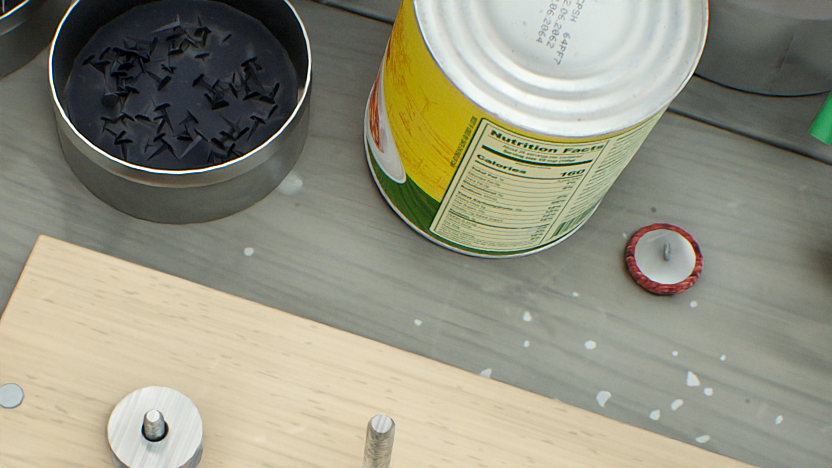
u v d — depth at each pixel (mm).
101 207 585
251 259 578
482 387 543
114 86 585
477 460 535
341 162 592
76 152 572
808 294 576
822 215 587
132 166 556
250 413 539
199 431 525
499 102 483
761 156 595
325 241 581
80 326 549
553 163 500
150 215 579
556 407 541
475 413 540
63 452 534
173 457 522
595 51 488
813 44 573
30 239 580
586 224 584
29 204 585
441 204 550
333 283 576
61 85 593
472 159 511
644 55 489
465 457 535
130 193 571
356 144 594
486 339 569
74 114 582
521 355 567
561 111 484
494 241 564
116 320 550
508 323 571
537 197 526
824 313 574
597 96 485
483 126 490
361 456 535
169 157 576
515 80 485
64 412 539
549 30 489
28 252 579
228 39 592
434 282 576
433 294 575
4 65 597
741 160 594
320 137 595
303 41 578
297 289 575
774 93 600
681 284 569
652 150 595
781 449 557
